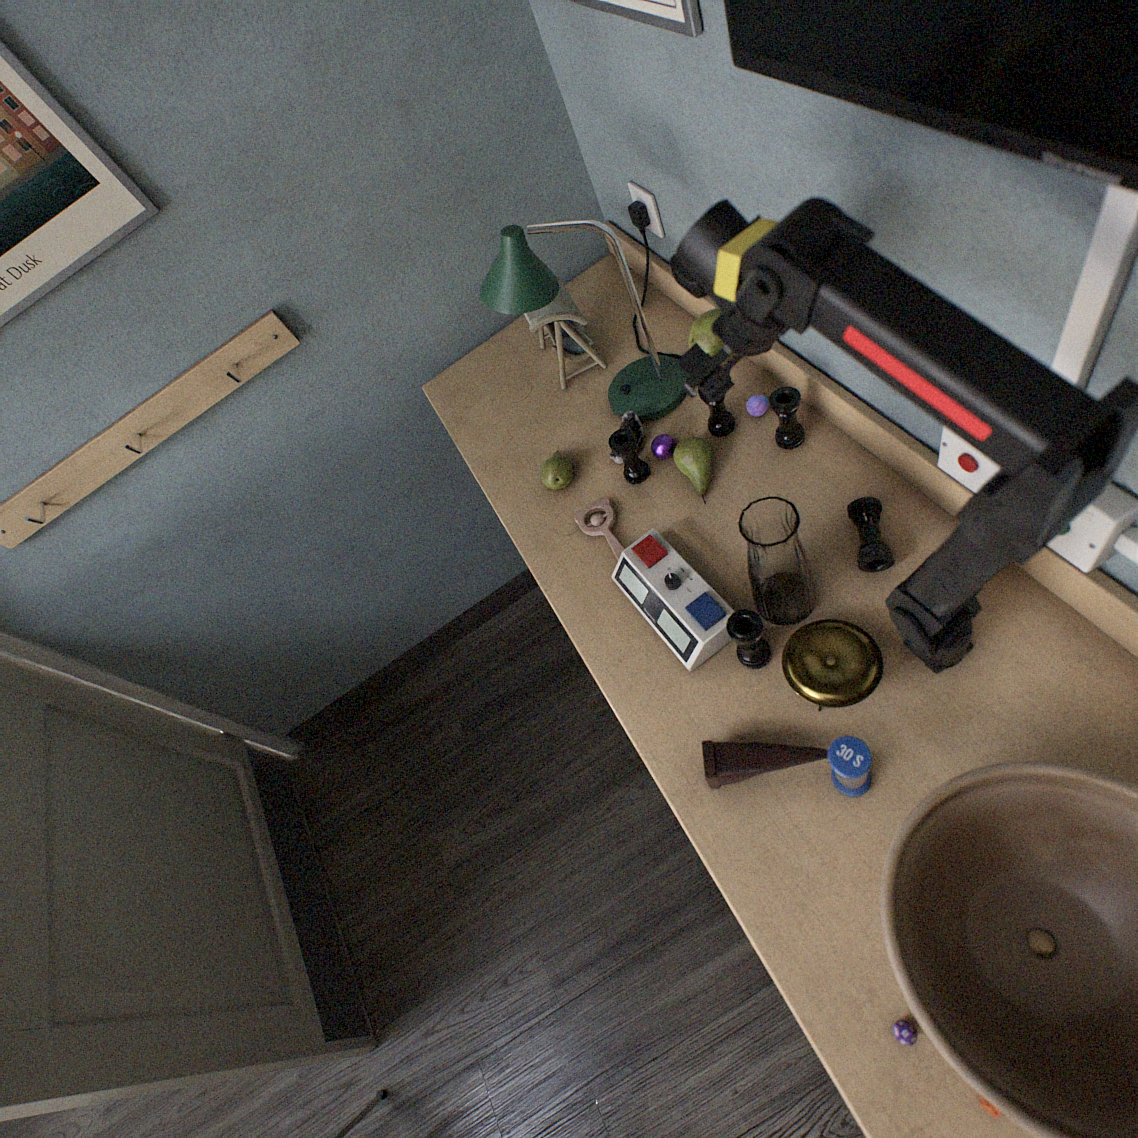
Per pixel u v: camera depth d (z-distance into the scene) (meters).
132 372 1.223
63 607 1.489
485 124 1.201
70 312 1.118
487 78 1.154
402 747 2.078
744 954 1.458
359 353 1.390
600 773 1.790
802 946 0.689
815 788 0.759
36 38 0.892
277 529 1.600
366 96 1.095
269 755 2.142
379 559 1.814
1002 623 0.772
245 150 1.073
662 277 1.263
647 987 1.496
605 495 1.104
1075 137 0.391
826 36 0.509
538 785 1.841
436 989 1.669
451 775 1.961
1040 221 0.524
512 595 2.180
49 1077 1.003
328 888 1.928
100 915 1.261
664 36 0.823
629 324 1.305
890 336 0.444
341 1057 1.563
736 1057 1.372
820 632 0.793
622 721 0.891
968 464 0.725
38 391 1.177
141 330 1.183
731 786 0.795
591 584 1.024
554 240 1.410
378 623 1.990
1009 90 0.409
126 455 1.301
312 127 1.092
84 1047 1.074
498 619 2.189
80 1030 1.086
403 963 1.734
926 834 0.621
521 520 1.149
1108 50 0.349
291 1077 1.696
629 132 1.069
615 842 1.684
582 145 1.283
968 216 0.582
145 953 1.286
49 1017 1.061
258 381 1.337
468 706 2.061
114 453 1.288
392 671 2.174
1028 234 0.540
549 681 1.996
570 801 1.783
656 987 1.490
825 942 0.683
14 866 1.182
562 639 2.054
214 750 1.914
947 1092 0.594
